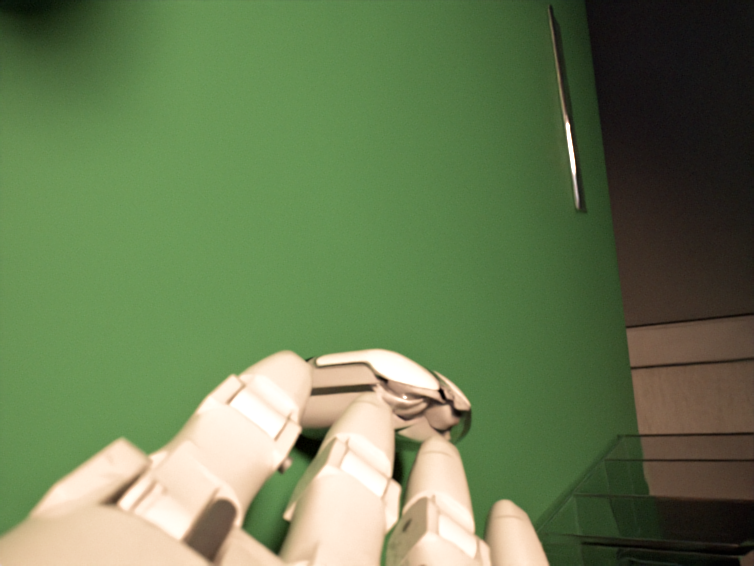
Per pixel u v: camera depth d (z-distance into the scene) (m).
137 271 0.162
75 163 0.152
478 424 0.315
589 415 0.479
